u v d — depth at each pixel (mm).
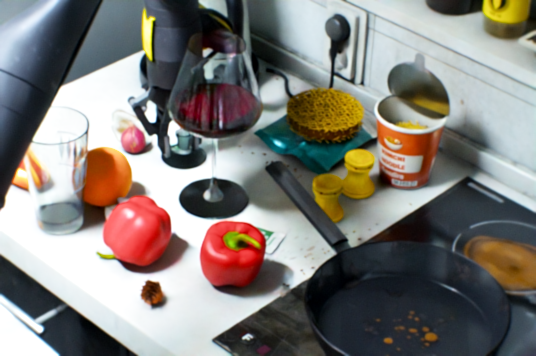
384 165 1847
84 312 1682
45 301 1788
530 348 1591
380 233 1765
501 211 1815
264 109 2011
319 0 2007
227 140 1940
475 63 1842
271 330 1603
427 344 1584
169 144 1871
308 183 1860
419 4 1915
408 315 1626
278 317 1622
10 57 1302
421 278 1683
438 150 1938
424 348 1578
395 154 1819
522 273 1705
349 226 1784
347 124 1889
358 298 1649
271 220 1788
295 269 1706
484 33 1853
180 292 1661
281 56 2102
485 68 1833
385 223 1792
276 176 1748
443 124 1802
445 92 1787
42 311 1806
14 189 1824
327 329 1600
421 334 1598
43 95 1322
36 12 1316
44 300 1789
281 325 1611
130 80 2066
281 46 2100
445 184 1871
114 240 1670
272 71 2089
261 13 2110
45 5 1318
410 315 1626
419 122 1877
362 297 1650
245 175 1871
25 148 1326
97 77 2070
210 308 1639
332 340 1584
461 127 1908
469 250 1742
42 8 1317
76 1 1327
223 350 1579
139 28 2205
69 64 1394
